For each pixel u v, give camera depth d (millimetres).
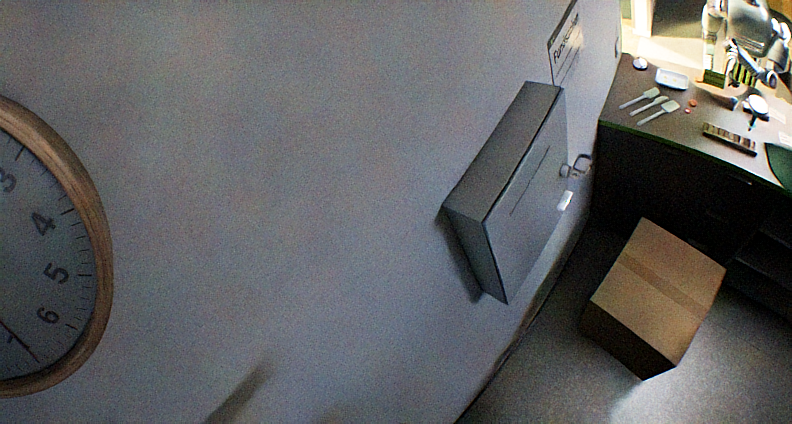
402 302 608
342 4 319
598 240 1630
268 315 422
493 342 1201
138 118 251
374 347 615
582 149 1075
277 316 432
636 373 1104
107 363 304
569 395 1291
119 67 225
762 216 589
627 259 1091
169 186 290
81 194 205
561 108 554
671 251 967
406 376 777
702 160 773
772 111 527
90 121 227
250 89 302
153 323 326
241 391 447
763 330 673
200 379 393
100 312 241
